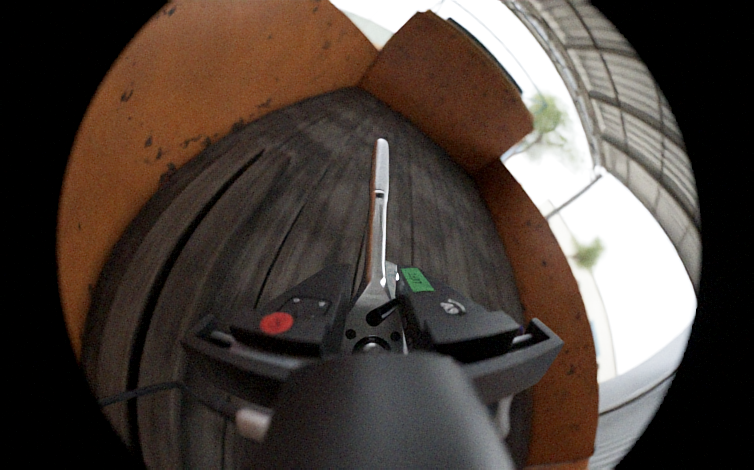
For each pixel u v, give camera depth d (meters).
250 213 0.325
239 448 0.111
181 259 0.180
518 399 0.585
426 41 1.085
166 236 0.170
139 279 0.112
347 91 1.268
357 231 0.510
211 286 0.228
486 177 2.130
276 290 0.311
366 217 0.560
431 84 1.501
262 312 0.056
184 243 0.213
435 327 0.054
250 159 0.348
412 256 0.603
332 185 0.542
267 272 0.317
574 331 0.687
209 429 0.102
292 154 0.505
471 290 0.740
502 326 0.051
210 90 0.195
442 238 0.792
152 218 0.179
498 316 0.057
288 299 0.078
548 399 0.584
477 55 1.080
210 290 0.230
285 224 0.388
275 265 0.332
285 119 0.573
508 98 1.377
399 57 1.290
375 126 1.069
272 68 0.340
